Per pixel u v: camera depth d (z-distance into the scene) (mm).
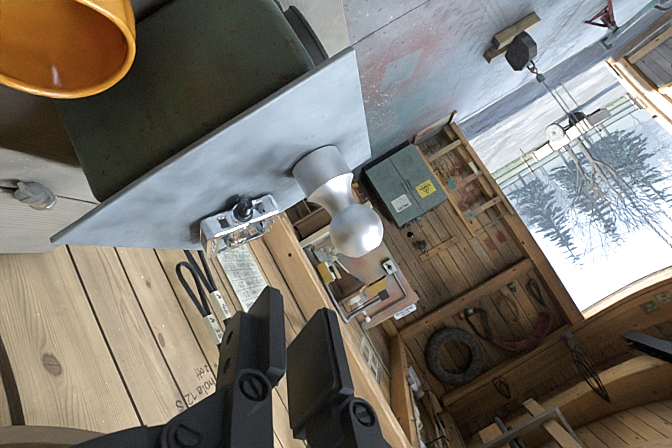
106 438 76
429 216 4930
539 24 3256
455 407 4409
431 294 4805
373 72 2488
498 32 2952
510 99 5535
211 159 278
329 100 291
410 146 4454
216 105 283
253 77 281
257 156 314
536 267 4511
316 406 122
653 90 6311
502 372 4382
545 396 4402
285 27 285
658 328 4383
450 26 2449
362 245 356
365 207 369
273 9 289
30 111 352
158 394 702
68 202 516
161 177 263
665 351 3545
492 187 4632
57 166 437
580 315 4349
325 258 2619
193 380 826
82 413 549
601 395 3614
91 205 557
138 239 341
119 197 257
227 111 282
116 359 656
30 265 601
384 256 3274
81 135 298
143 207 289
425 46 2536
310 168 367
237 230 389
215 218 379
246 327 125
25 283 578
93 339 632
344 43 528
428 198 4347
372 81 2602
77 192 506
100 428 560
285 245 1905
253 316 132
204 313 945
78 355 589
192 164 270
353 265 3303
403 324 4808
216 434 88
